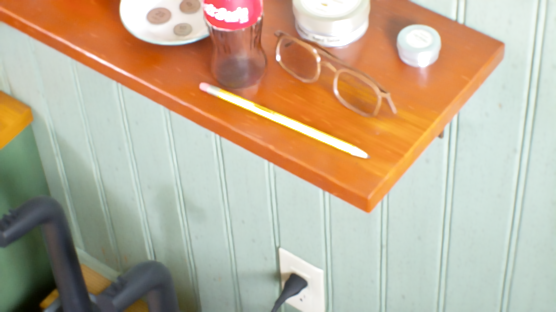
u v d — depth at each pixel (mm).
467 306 1513
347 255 1609
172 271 1953
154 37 1199
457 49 1187
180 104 1165
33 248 2073
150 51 1209
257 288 1815
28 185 1991
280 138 1124
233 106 1154
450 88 1154
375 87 1111
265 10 1238
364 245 1570
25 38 1777
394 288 1589
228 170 1658
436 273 1510
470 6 1193
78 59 1230
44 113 1887
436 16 1219
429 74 1167
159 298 1655
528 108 1231
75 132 1862
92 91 1752
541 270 1379
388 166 1095
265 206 1658
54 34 1234
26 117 1898
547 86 1195
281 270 1728
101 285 2100
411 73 1169
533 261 1378
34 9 1260
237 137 1140
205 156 1672
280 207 1636
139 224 1921
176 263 1926
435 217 1441
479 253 1431
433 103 1142
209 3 1097
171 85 1176
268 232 1695
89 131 1835
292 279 1698
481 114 1280
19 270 2066
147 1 1239
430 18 1218
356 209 1530
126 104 1716
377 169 1094
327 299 1717
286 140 1122
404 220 1482
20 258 2055
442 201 1415
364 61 1183
